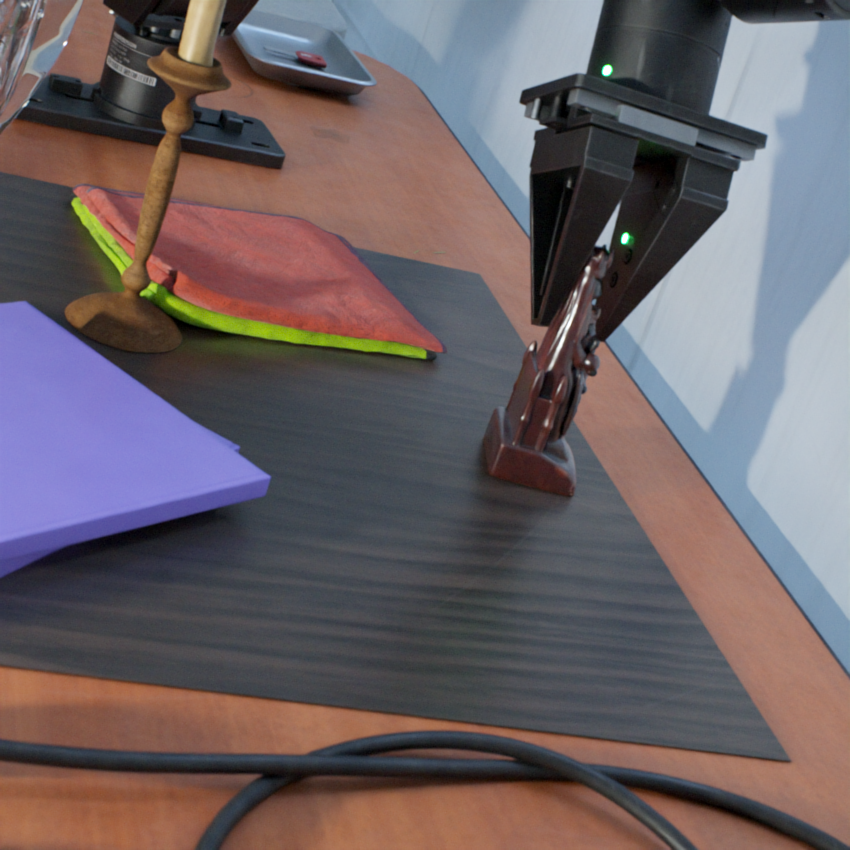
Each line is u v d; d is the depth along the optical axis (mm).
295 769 602
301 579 735
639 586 823
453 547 801
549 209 879
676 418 1075
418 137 1402
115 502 705
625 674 747
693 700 745
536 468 879
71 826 558
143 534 728
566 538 844
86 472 720
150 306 903
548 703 708
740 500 990
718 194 841
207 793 593
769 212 1012
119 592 684
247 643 680
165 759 578
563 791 658
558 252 848
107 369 811
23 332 818
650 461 962
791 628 835
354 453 856
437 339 997
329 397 905
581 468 923
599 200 830
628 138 825
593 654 754
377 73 1547
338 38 1531
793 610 853
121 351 878
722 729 731
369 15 1865
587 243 845
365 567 760
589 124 821
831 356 929
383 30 1803
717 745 718
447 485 856
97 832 559
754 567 883
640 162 880
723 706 748
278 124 1316
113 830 562
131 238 961
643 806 645
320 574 743
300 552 755
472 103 1518
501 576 791
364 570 758
